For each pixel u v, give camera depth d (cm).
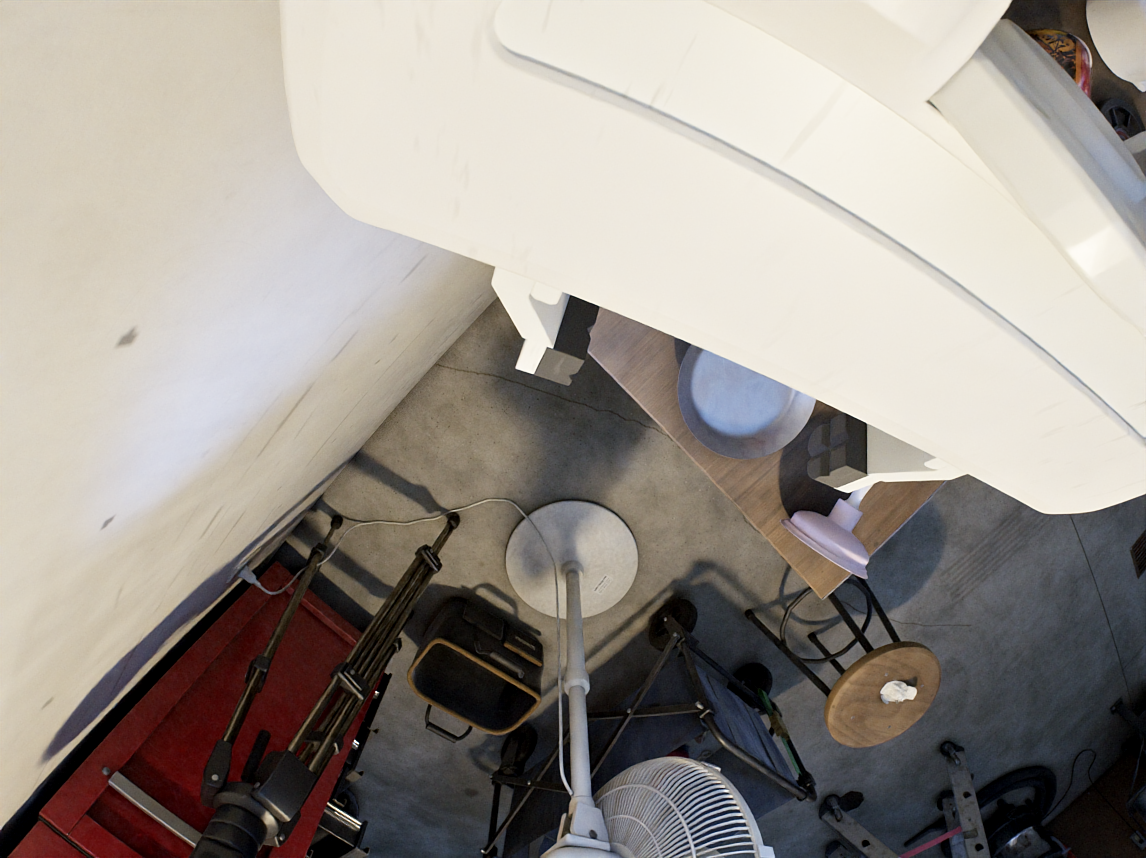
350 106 5.8
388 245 40.5
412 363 105.6
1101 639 186.5
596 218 7.1
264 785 61.7
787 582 163.9
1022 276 6.0
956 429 9.3
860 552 49.1
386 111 5.9
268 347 35.3
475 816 188.7
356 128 6.2
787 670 174.0
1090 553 171.3
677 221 6.8
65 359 16.0
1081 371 7.1
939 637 175.4
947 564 166.4
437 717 172.9
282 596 134.2
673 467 151.5
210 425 35.8
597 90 5.4
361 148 6.5
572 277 8.3
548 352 12.2
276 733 101.1
